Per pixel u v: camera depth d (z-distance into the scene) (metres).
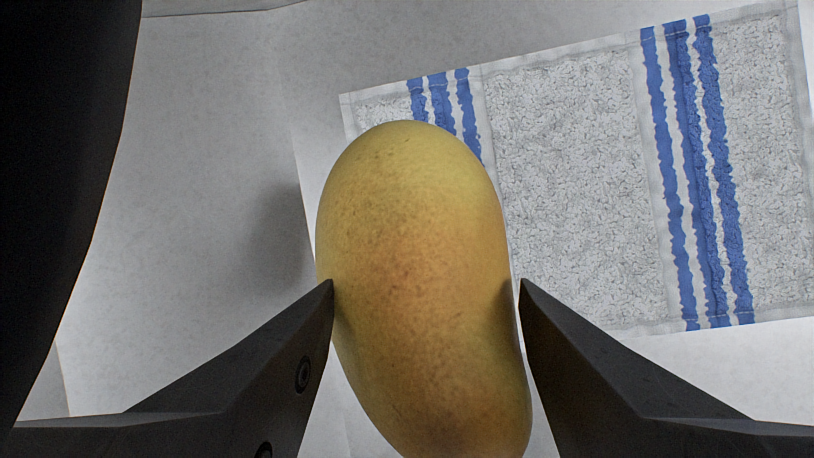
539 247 0.268
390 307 0.113
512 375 0.107
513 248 0.270
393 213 0.120
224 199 0.277
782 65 0.248
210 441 0.068
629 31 0.255
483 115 0.267
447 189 0.123
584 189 0.263
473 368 0.105
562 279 0.268
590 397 0.083
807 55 0.250
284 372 0.092
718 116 0.253
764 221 0.253
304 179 0.287
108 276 0.263
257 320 0.281
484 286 0.118
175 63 0.271
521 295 0.121
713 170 0.255
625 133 0.259
